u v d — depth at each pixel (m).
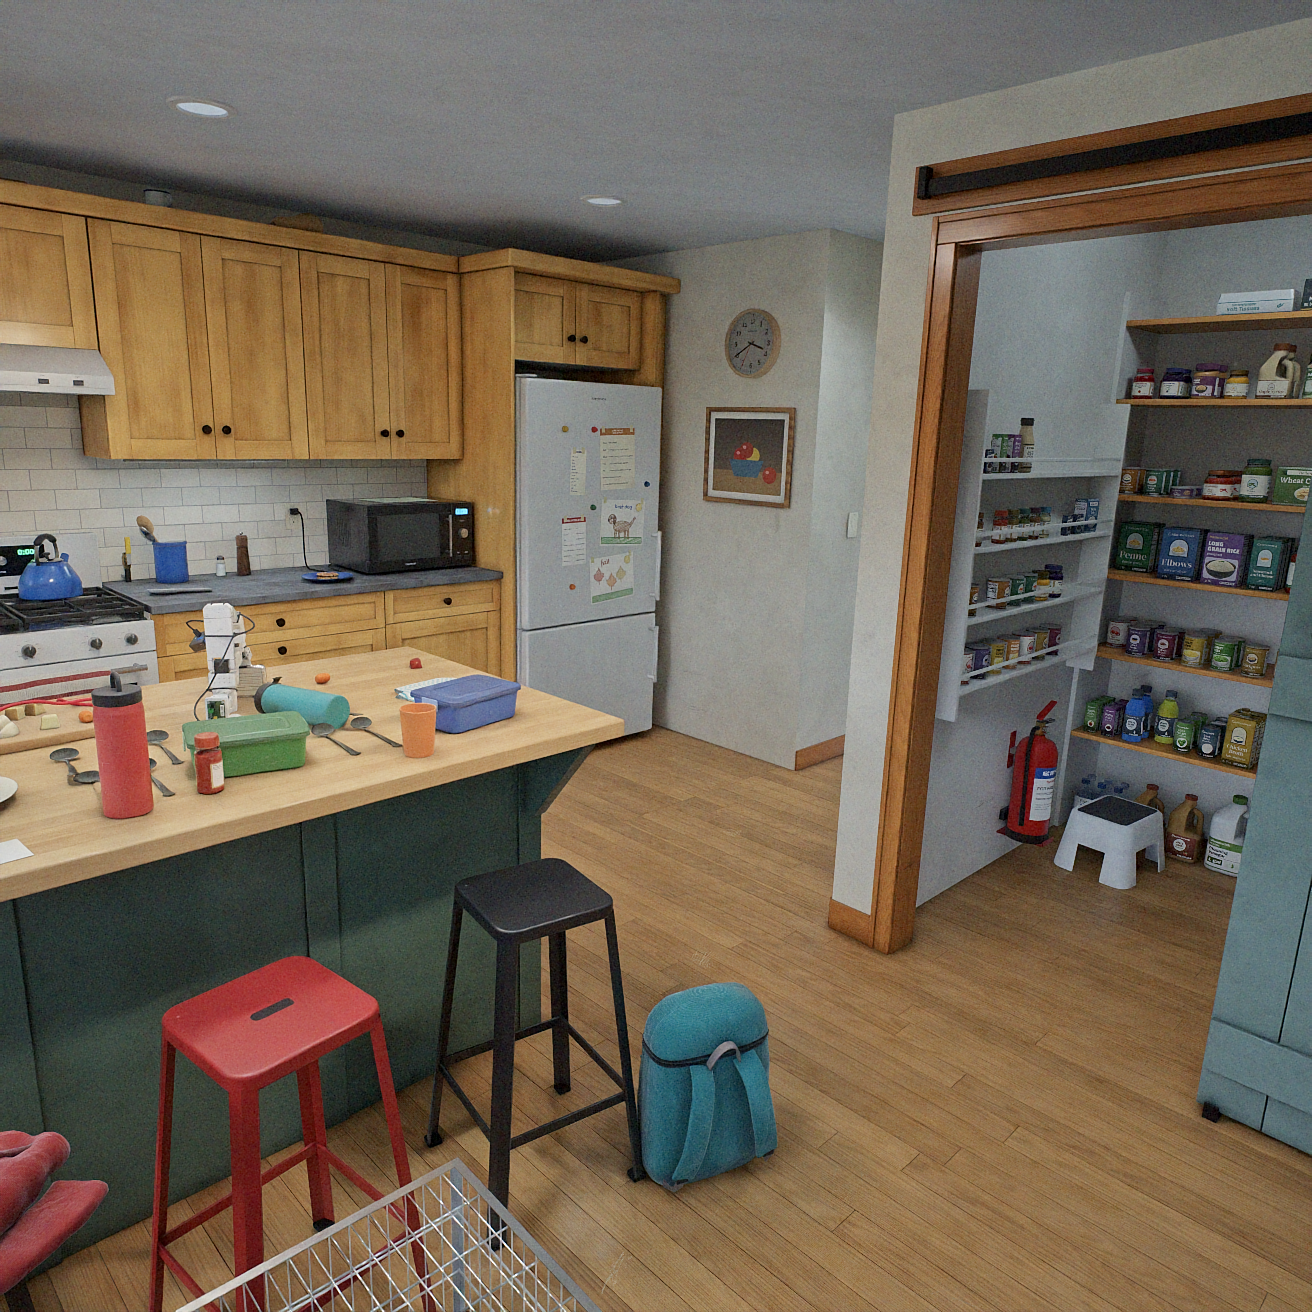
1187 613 3.860
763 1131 2.019
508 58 2.268
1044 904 3.333
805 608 4.404
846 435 4.376
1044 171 2.282
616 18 2.028
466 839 2.308
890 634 2.822
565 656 4.507
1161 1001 2.775
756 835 3.832
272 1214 1.941
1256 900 2.174
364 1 1.983
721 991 2.035
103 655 3.229
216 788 1.689
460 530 4.352
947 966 2.924
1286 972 2.151
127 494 3.775
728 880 3.441
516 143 2.952
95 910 1.745
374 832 2.125
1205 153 2.070
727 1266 1.852
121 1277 1.789
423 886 2.245
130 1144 1.872
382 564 4.127
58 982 1.724
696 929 3.097
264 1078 1.399
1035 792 3.476
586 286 4.403
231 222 3.534
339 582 3.926
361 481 4.448
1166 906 3.345
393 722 2.125
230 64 2.361
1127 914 3.280
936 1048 2.531
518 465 4.198
